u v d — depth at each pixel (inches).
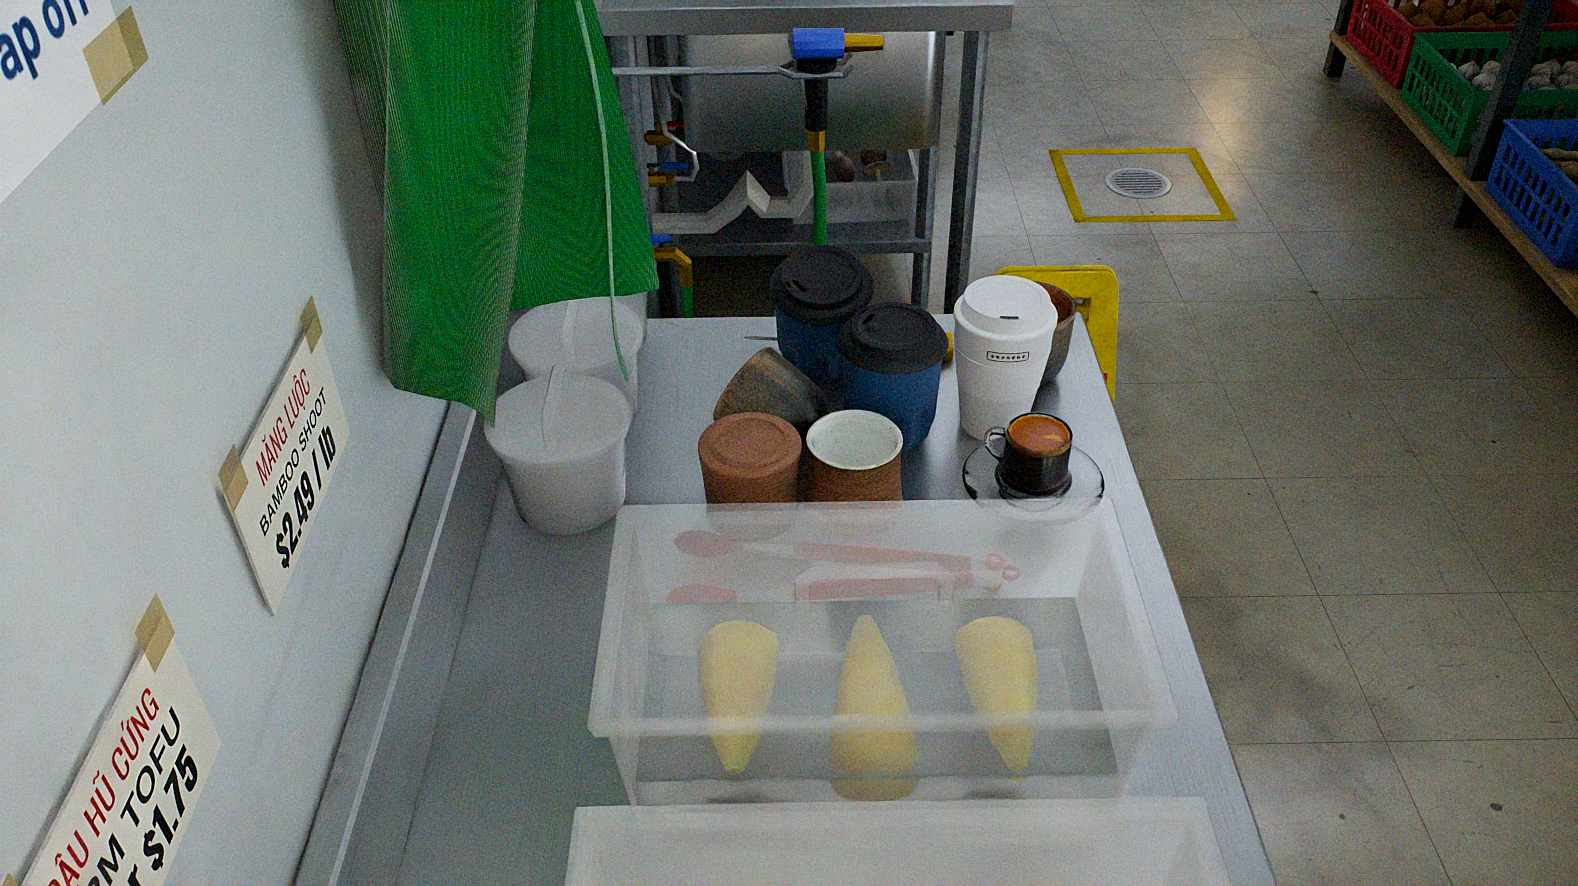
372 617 34.50
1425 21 137.82
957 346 44.60
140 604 22.24
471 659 38.56
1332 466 95.11
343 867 28.89
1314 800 72.36
